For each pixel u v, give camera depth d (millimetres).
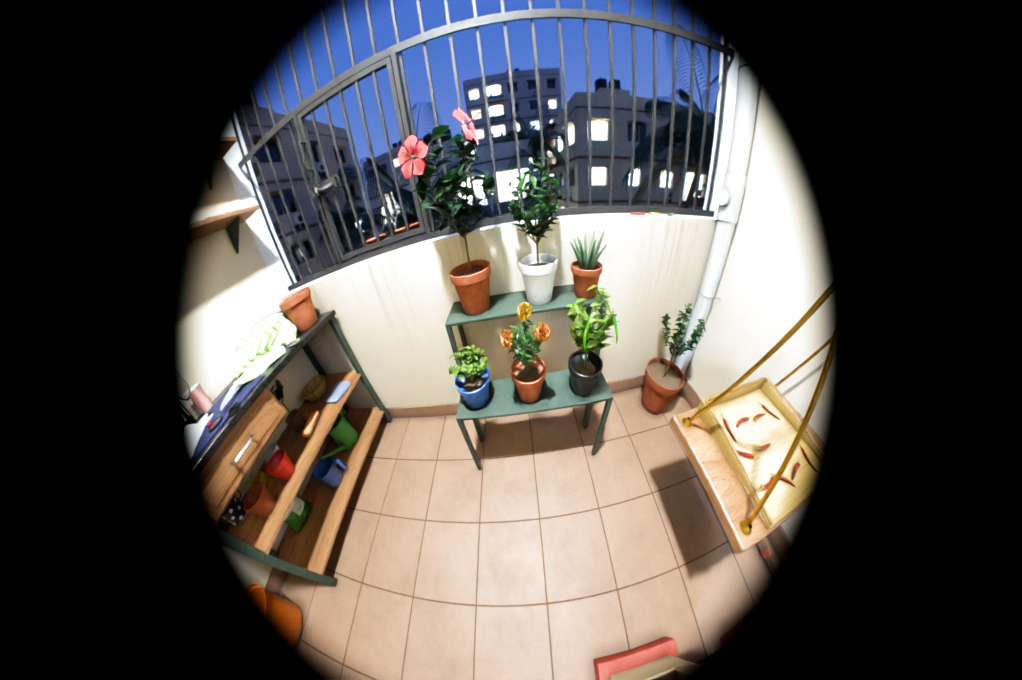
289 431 780
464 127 423
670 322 989
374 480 1009
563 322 985
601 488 855
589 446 1027
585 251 727
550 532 761
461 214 626
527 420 1221
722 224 633
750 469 347
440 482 992
